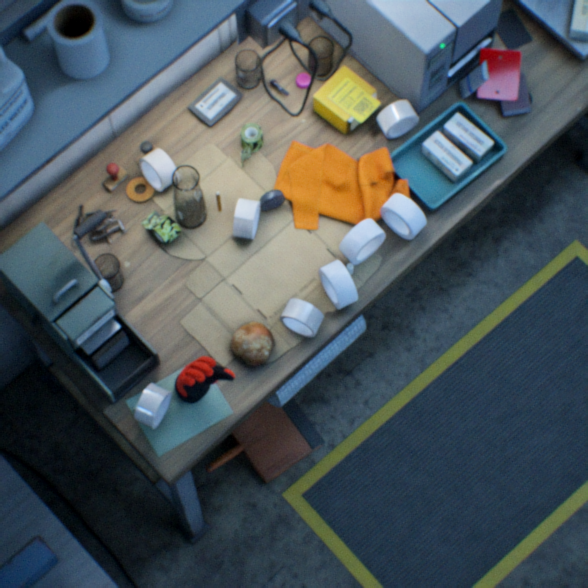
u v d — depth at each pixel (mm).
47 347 3500
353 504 4240
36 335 3512
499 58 3669
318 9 3073
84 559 3571
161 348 3498
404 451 4299
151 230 3589
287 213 3625
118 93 2914
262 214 3625
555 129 3712
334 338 3538
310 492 4254
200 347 3498
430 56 3469
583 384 4373
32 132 2882
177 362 3484
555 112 3730
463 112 3716
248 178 3662
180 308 3536
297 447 4310
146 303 3541
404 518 4224
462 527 4213
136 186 3655
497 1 3538
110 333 3405
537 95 3748
